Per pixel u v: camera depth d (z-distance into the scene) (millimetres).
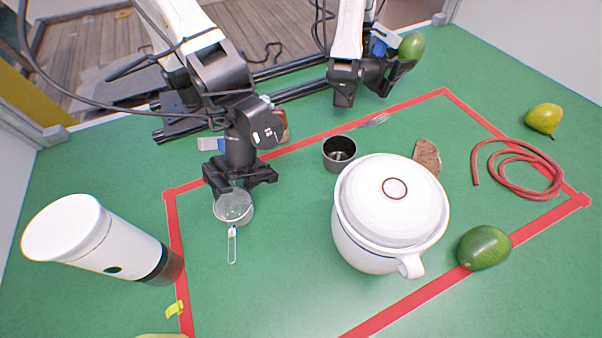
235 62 353
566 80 723
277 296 440
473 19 901
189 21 327
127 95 1866
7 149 593
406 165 330
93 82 1987
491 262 410
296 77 818
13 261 498
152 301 444
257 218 529
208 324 420
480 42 891
